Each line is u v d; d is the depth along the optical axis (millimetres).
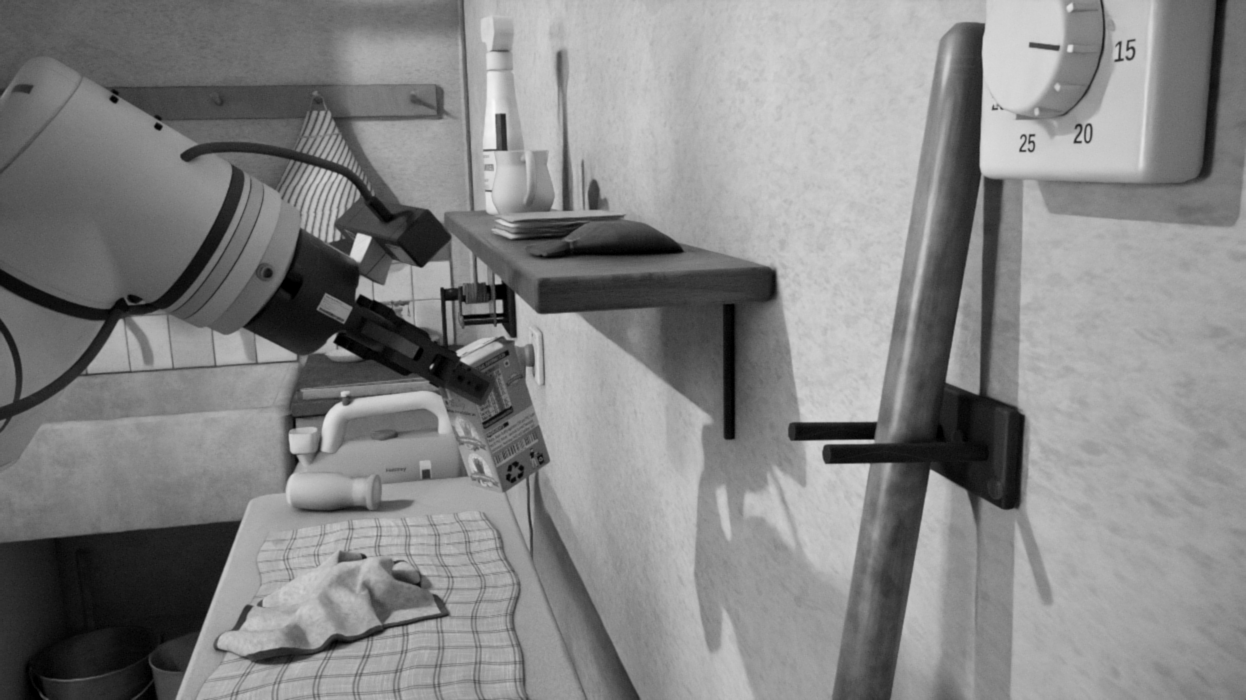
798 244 590
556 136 1349
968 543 434
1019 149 342
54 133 541
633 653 1098
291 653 1016
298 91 2546
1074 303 357
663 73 838
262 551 1310
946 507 450
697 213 774
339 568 1135
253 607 1094
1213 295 297
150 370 2605
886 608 414
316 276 647
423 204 2683
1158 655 328
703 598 826
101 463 2096
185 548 2706
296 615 1083
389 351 651
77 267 568
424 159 2663
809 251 576
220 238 596
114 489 2113
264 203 622
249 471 2168
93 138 553
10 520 2079
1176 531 317
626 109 968
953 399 423
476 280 1895
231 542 2730
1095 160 307
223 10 2492
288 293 640
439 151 2668
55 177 544
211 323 632
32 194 544
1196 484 308
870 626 416
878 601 414
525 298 633
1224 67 287
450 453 1613
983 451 401
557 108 1328
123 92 2458
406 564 1222
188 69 2499
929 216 390
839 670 429
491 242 851
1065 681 376
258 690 963
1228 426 295
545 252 701
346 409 1598
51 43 2422
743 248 681
